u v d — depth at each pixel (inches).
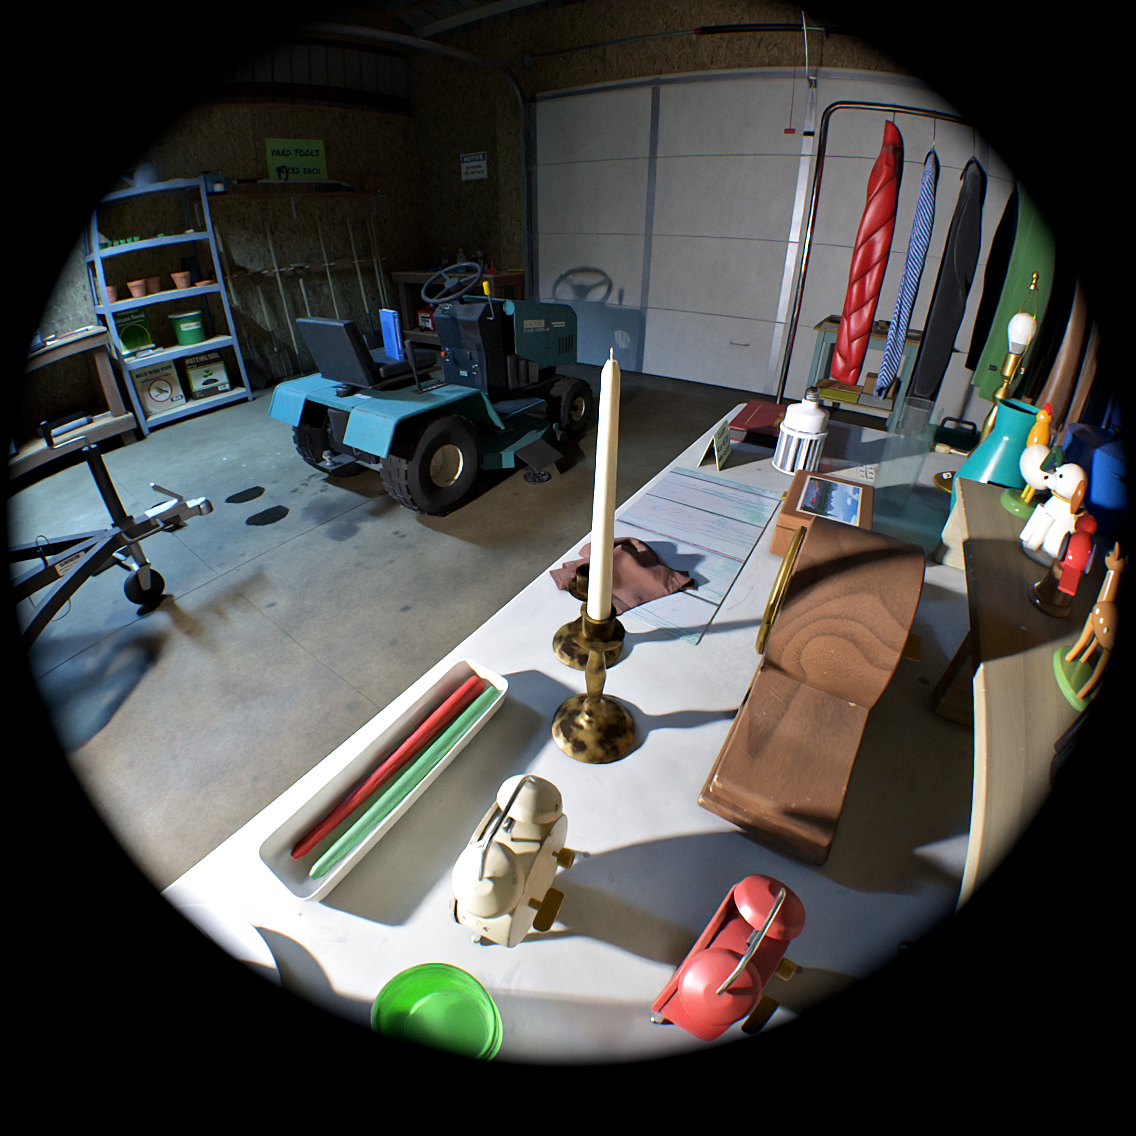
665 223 153.57
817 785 15.71
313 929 13.28
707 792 16.70
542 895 13.54
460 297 100.56
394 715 20.79
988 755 12.78
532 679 22.66
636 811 17.25
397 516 91.33
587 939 13.55
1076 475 19.06
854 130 113.85
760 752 16.90
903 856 15.10
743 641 24.78
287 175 149.16
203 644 61.64
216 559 78.59
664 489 39.19
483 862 10.67
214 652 60.53
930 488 39.89
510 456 101.34
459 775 18.45
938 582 28.71
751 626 25.72
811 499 31.30
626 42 135.36
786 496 31.88
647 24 129.38
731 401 153.87
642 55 135.07
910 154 109.11
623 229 162.04
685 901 14.49
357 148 173.57
